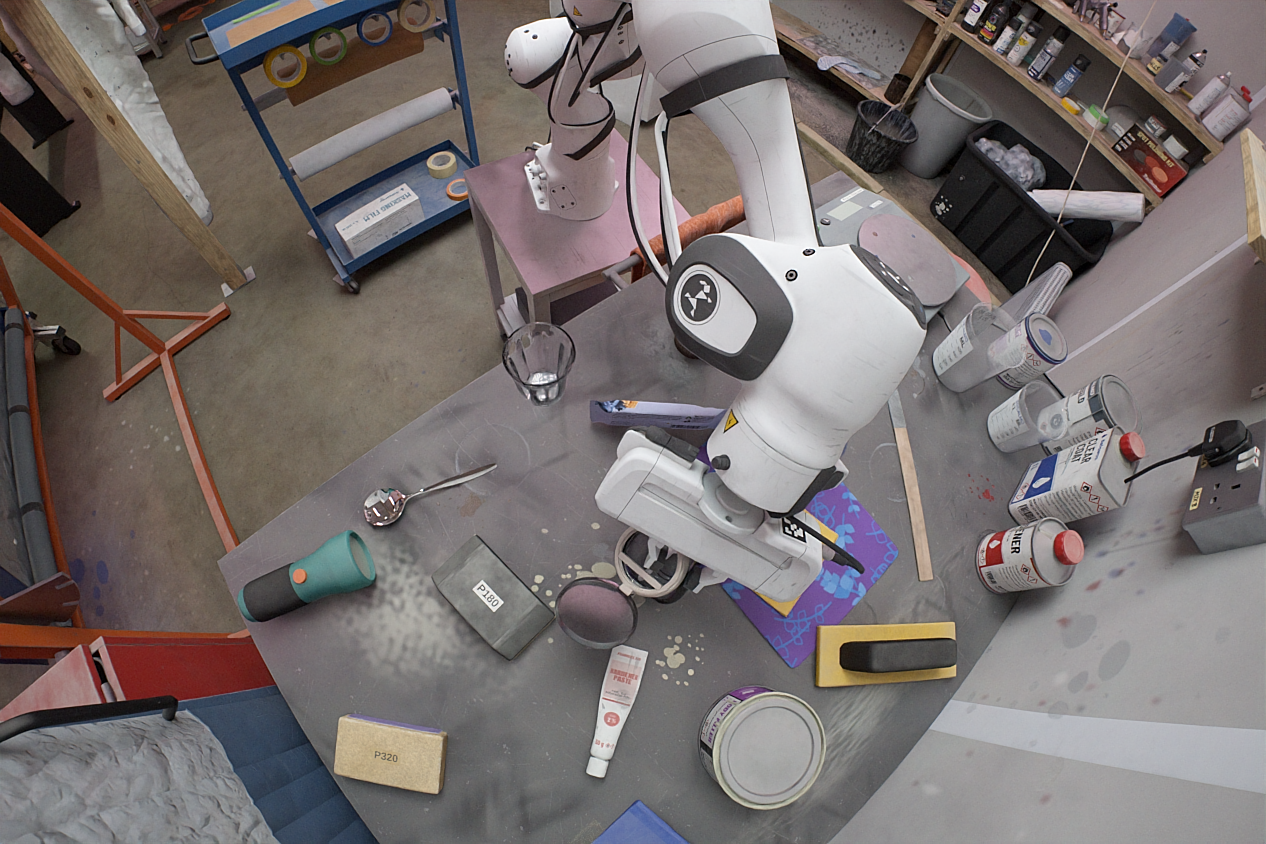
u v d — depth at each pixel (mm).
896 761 471
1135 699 284
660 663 499
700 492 381
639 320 656
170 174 1185
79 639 537
